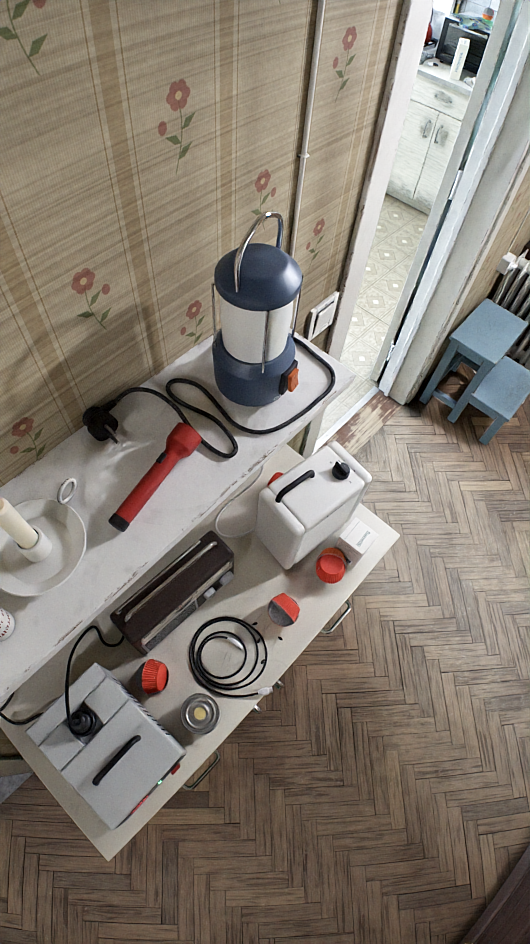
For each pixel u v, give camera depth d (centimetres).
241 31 41.8
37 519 55.7
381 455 222.5
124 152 42.0
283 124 54.4
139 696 97.1
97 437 59.8
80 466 59.7
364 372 247.0
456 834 149.4
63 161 38.2
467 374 249.5
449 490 215.0
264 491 95.4
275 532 100.2
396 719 167.9
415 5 54.3
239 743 162.4
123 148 41.6
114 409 64.1
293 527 91.9
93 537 55.2
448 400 226.1
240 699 97.7
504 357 225.0
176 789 88.9
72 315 49.9
